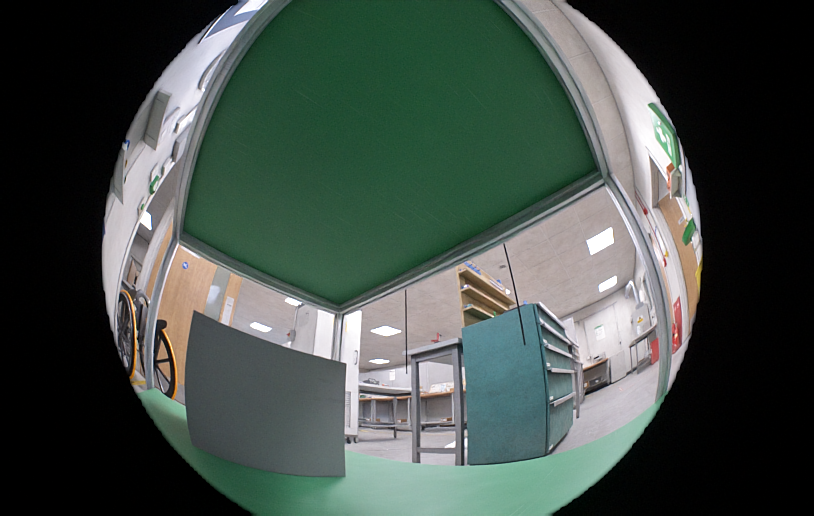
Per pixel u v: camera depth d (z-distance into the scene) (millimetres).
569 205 611
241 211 684
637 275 4232
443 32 321
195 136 401
